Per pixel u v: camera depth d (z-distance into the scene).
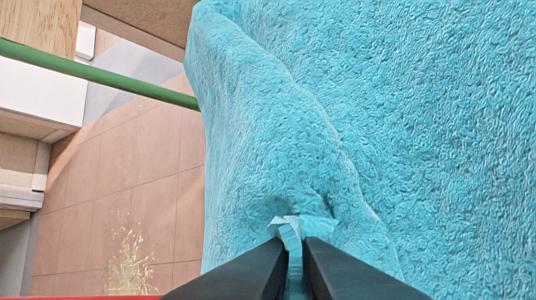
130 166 1.812
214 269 0.104
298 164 0.138
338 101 0.158
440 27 0.136
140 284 1.577
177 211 1.526
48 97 2.143
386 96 0.150
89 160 2.083
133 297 0.589
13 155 2.303
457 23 0.131
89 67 0.616
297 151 0.139
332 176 0.139
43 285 2.118
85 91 2.287
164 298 0.087
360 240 0.138
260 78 0.161
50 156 2.424
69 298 0.542
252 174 0.147
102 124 2.075
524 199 0.110
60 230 2.127
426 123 0.140
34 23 0.591
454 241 0.132
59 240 2.109
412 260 0.141
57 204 2.218
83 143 2.171
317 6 0.172
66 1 0.632
